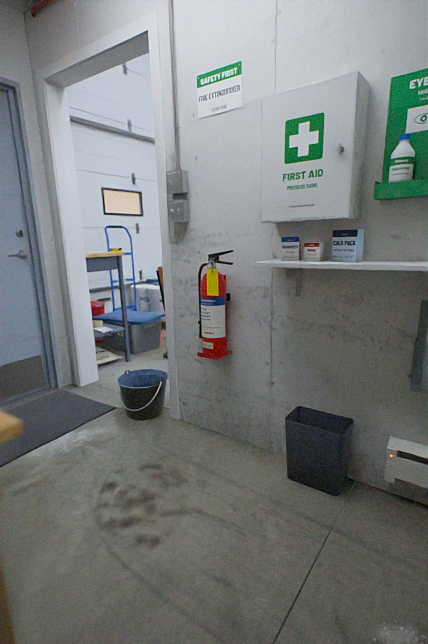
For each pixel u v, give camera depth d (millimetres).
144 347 3629
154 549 1338
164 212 1990
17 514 1531
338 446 1508
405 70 1268
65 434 2140
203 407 2141
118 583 1214
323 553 1305
